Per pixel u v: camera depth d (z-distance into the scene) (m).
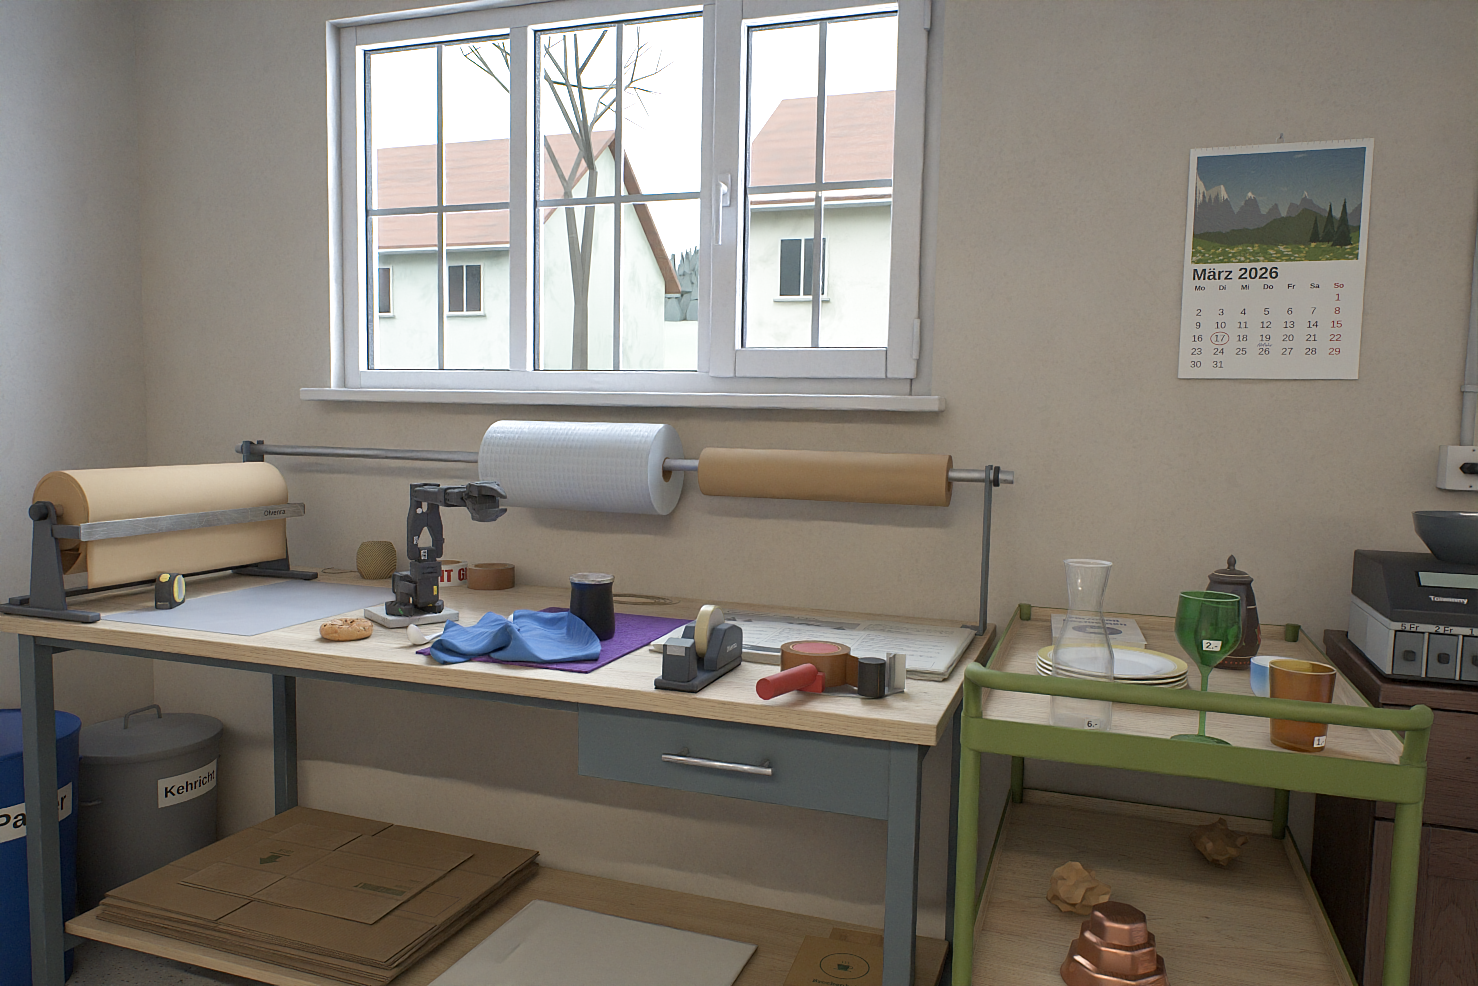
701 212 2.300
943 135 2.072
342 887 2.139
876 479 1.997
